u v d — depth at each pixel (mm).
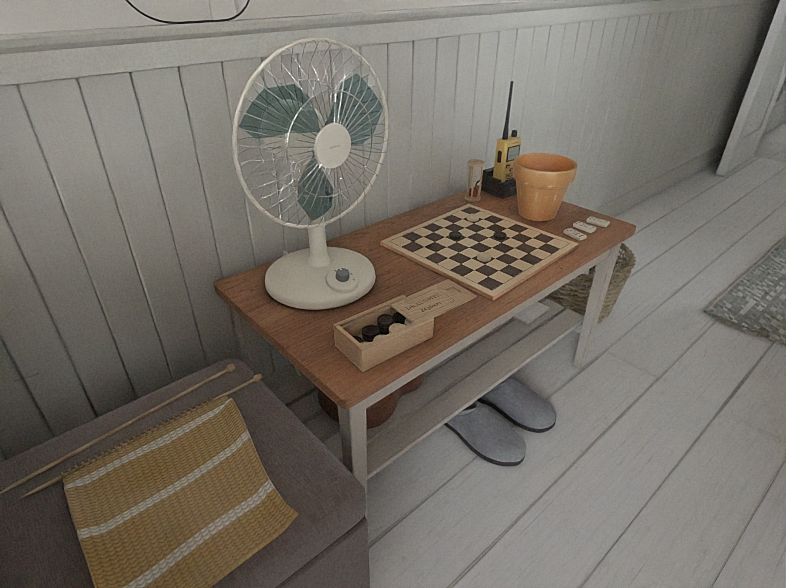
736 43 2359
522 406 1205
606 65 1677
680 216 2251
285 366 1259
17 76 681
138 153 827
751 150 2871
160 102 817
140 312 944
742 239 2060
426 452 1155
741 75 2586
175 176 883
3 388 839
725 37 2244
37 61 688
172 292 971
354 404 714
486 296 914
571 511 1030
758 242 2038
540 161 1217
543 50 1422
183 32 784
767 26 2547
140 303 937
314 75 980
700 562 942
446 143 1313
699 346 1478
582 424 1226
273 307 889
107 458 689
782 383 1347
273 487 628
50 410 908
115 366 956
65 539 602
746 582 911
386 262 1025
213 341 1082
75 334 881
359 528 710
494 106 1380
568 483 1086
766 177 2669
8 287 783
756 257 1933
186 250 954
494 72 1329
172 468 677
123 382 981
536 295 1024
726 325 1567
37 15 679
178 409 779
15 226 755
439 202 1286
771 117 3309
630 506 1039
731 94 2605
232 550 571
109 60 742
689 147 2517
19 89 695
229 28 826
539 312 1349
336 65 1003
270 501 617
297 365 779
